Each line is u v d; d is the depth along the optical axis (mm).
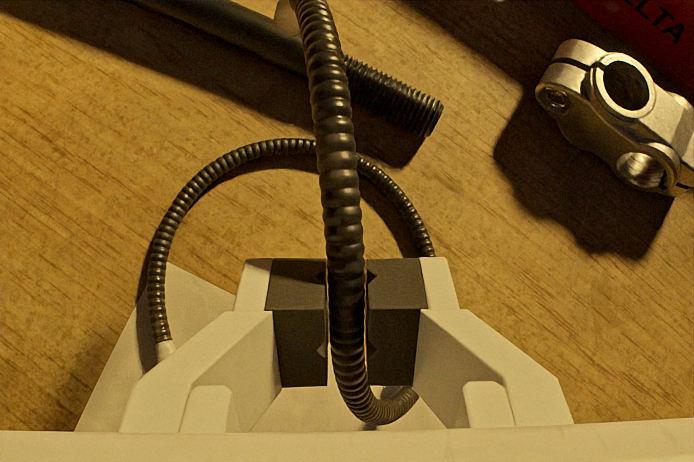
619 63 207
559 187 232
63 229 192
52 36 195
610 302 233
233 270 204
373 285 91
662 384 235
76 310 191
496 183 227
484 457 55
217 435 57
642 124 205
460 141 225
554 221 231
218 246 203
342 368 105
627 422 61
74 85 196
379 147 218
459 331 83
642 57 247
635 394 232
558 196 232
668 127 207
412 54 224
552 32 239
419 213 219
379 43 222
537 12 238
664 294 239
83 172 195
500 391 73
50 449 53
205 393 70
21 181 190
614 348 232
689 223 245
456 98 226
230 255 204
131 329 194
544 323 226
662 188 226
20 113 191
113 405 191
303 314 86
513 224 227
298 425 204
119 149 198
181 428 65
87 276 193
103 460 53
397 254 216
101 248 195
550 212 231
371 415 126
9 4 193
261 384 89
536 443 57
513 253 226
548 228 230
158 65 203
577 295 230
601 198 236
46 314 189
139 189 199
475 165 226
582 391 227
